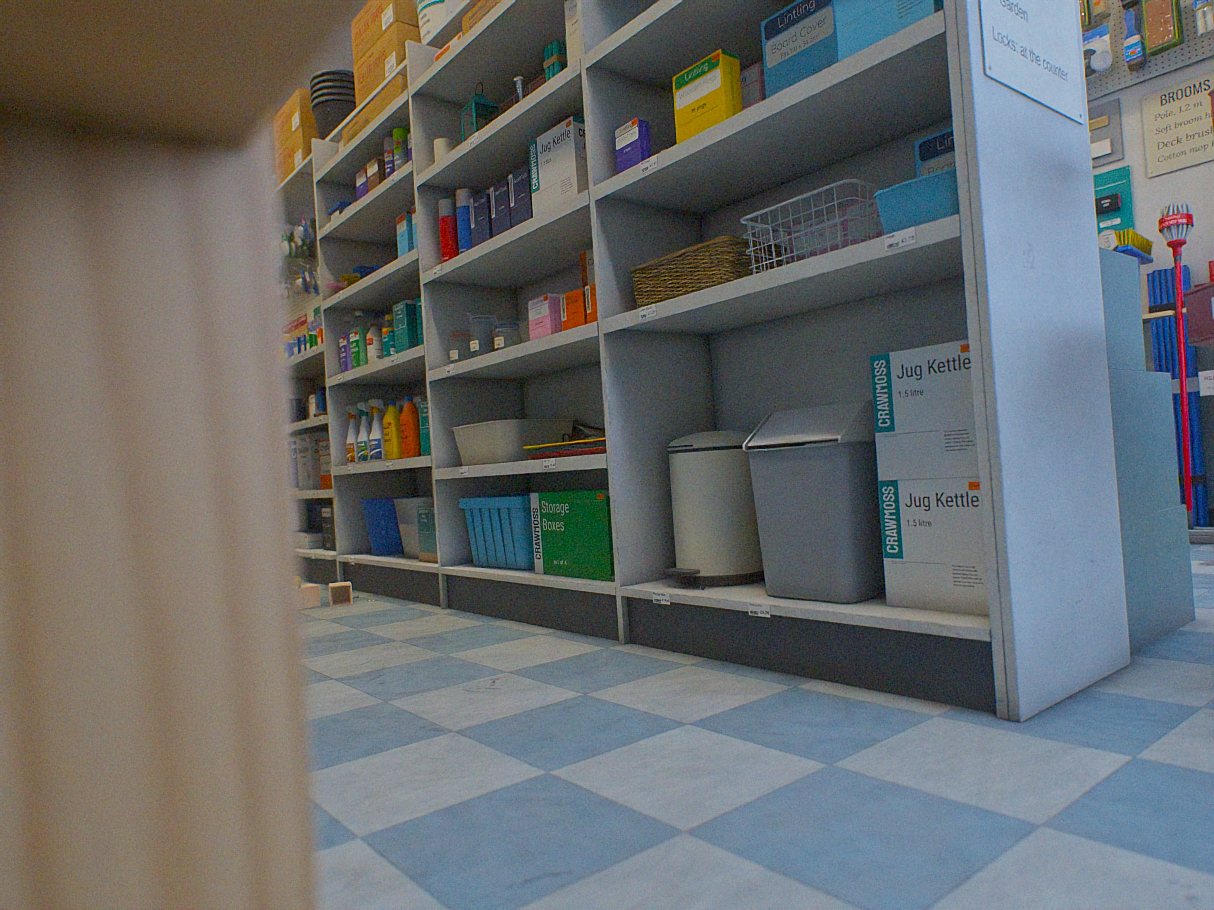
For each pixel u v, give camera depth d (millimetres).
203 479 276
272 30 215
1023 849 919
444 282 2976
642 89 2272
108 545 258
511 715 1563
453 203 2888
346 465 3555
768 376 2221
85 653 253
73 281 256
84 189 259
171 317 273
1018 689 1336
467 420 3003
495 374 2959
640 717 1497
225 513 280
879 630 1554
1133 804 1013
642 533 2182
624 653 2022
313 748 1444
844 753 1250
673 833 1017
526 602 2512
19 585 243
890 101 1687
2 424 243
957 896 832
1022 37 1470
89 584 254
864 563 1690
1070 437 1514
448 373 2794
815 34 1761
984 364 1356
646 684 1721
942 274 1753
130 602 261
